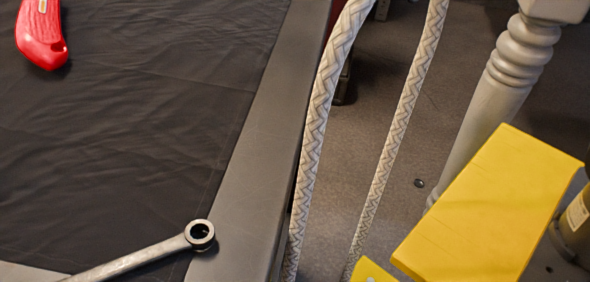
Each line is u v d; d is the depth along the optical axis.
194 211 0.269
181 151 0.305
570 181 0.417
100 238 0.249
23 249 0.239
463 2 2.144
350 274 0.443
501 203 0.398
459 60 1.734
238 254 0.252
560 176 0.432
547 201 0.405
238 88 0.365
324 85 0.200
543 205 0.401
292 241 0.282
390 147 0.322
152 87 0.354
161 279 0.235
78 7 0.434
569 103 1.589
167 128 0.321
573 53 1.873
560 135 1.445
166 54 0.391
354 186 1.187
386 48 1.744
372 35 1.810
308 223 1.081
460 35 1.889
